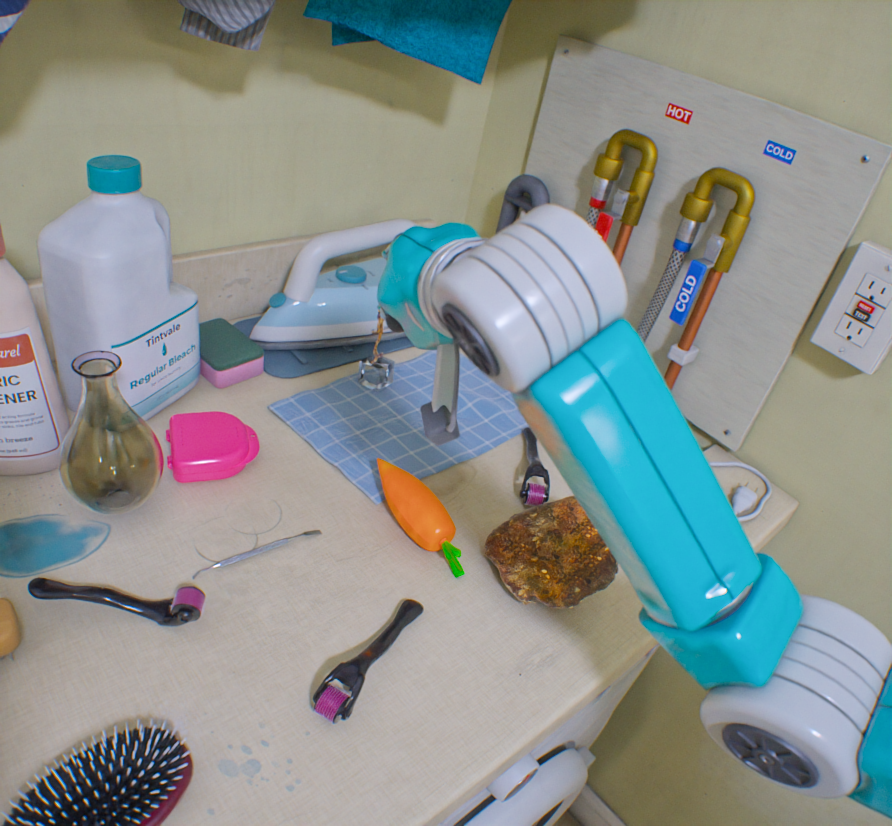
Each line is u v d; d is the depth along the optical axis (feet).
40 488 1.864
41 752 1.285
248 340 2.512
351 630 1.700
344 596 1.783
